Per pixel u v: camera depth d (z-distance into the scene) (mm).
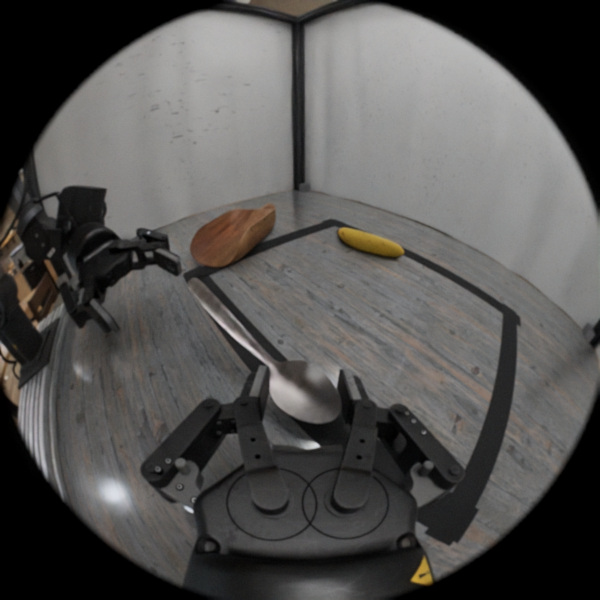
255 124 583
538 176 188
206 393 176
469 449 115
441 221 516
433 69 218
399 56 244
